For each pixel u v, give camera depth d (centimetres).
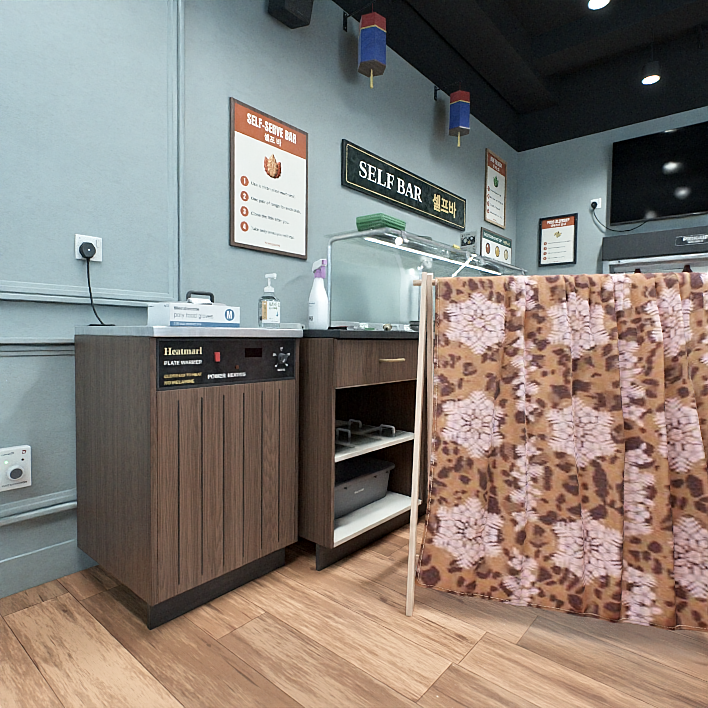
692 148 365.6
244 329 146.9
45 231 156.0
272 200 227.3
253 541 155.4
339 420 240.7
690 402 132.4
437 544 147.0
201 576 140.7
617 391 137.7
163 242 187.4
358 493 196.4
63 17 157.7
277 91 228.9
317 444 167.8
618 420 136.2
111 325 154.8
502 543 142.4
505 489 144.4
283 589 156.8
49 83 155.3
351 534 173.5
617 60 404.8
